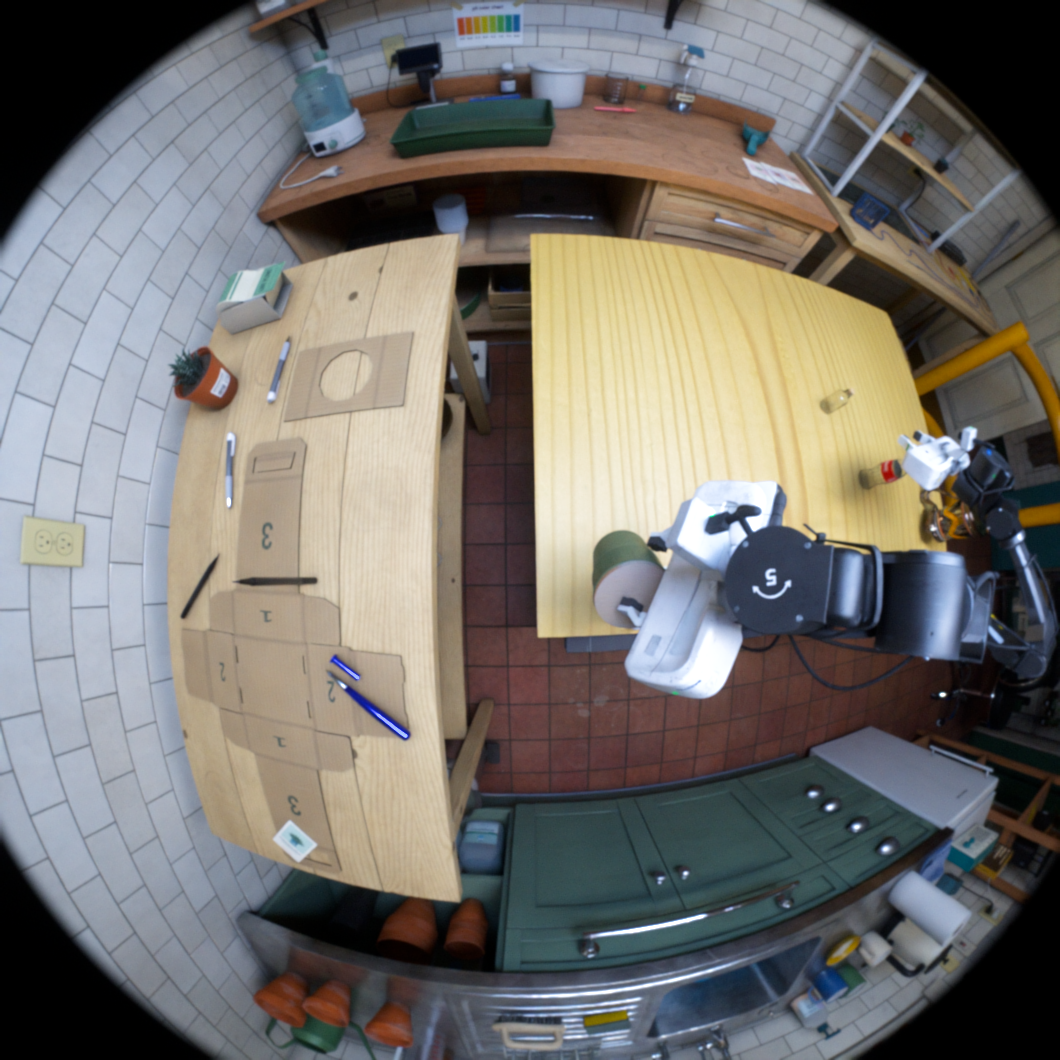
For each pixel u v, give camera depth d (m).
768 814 0.827
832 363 0.665
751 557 0.170
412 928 0.558
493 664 1.286
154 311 0.343
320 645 0.427
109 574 0.328
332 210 0.787
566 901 0.622
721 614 0.227
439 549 1.024
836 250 0.646
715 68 0.384
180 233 0.324
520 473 1.353
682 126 0.542
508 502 1.343
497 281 1.248
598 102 0.550
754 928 0.415
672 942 0.444
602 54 0.412
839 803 0.737
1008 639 0.273
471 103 0.474
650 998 0.338
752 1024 0.294
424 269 0.488
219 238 0.429
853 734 1.190
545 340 0.654
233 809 0.396
